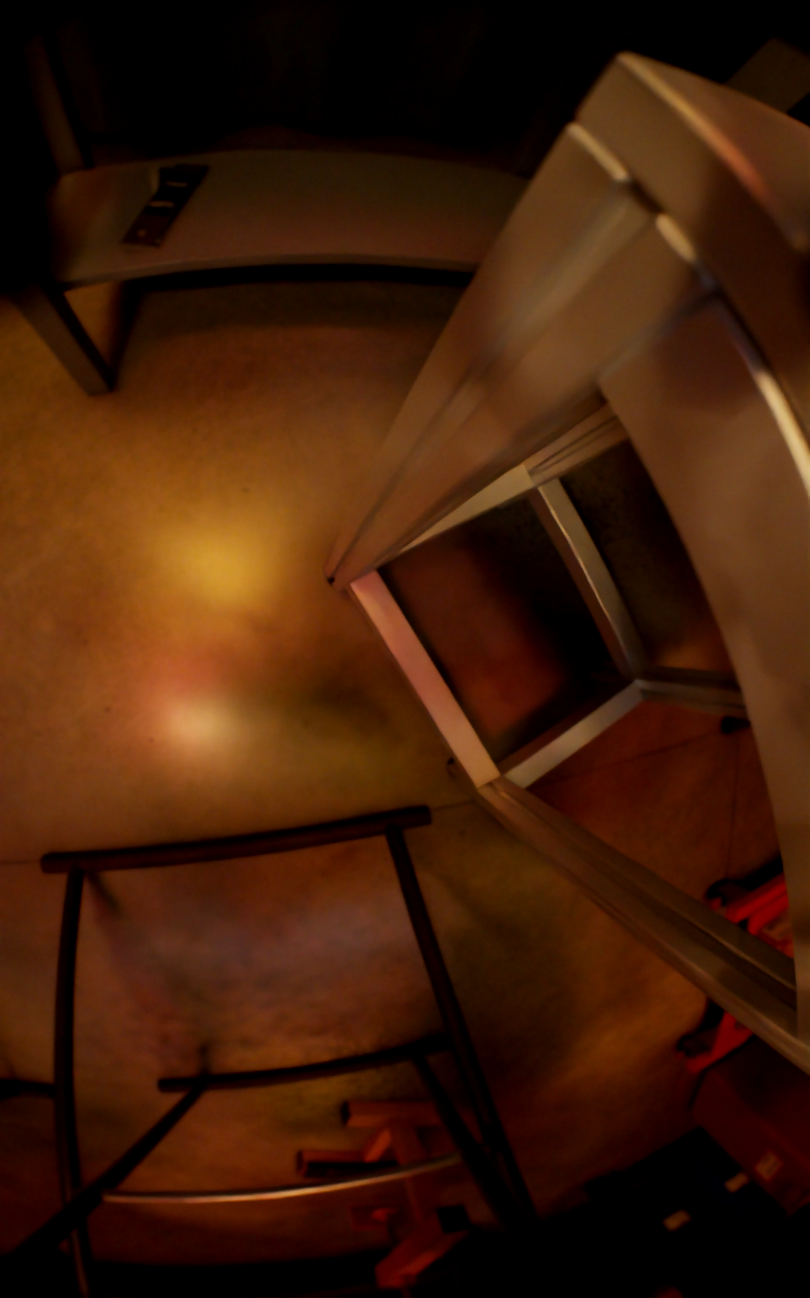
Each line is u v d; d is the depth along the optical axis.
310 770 0.651
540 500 0.574
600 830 0.774
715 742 0.833
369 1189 0.724
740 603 0.084
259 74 0.352
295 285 0.604
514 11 0.240
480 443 0.132
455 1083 0.747
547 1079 0.807
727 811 0.859
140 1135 0.589
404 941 0.698
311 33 0.276
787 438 0.055
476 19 0.261
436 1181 0.768
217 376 0.590
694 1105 0.956
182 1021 0.614
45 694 0.558
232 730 0.624
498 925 0.737
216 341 0.584
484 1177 0.250
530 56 0.336
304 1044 0.667
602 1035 0.832
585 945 0.789
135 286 0.543
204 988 0.623
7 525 0.530
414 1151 0.584
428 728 0.688
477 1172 0.262
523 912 0.747
